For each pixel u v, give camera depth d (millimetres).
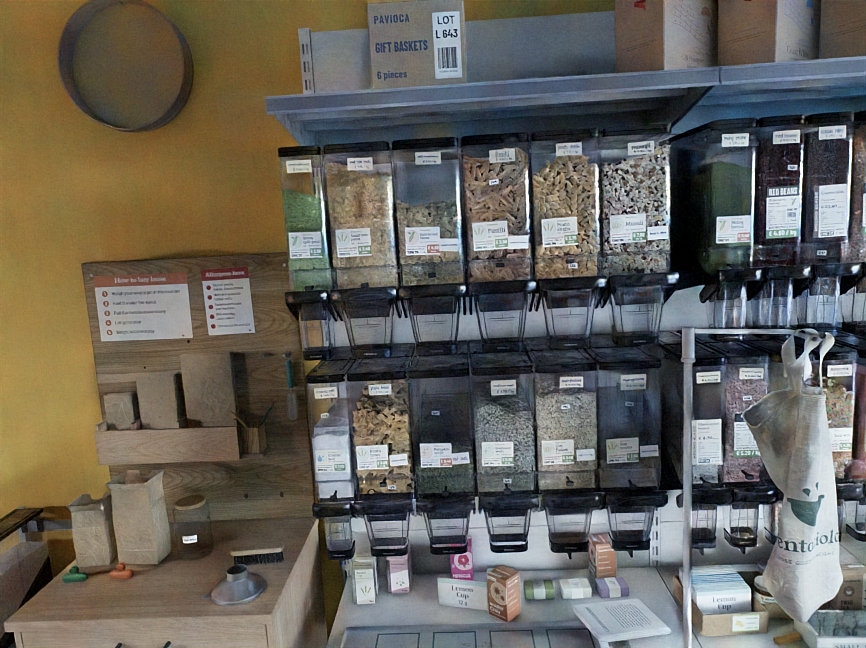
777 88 1554
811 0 1520
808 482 1293
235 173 2022
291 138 1999
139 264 2050
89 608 1696
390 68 1494
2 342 2136
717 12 1557
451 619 1873
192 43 1967
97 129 2018
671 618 1822
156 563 1906
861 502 1619
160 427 2083
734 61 1514
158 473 1952
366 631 1832
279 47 1959
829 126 1541
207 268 2043
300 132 1742
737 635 1735
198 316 2068
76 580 1827
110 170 2036
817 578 1349
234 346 2079
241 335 2072
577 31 1858
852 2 1466
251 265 2036
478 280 1523
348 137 1928
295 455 2127
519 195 1458
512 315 1990
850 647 1628
